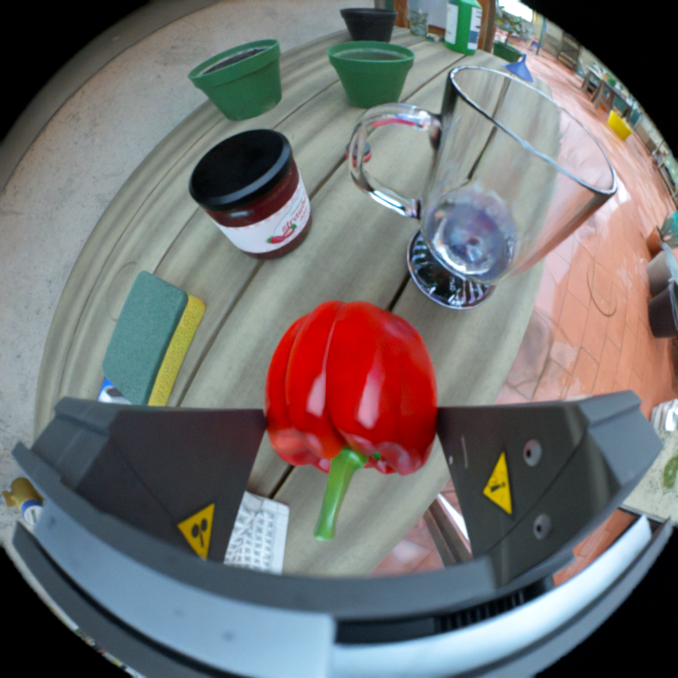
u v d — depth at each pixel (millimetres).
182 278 205
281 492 171
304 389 100
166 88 194
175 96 220
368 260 189
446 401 168
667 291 433
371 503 163
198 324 194
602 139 793
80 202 206
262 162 120
